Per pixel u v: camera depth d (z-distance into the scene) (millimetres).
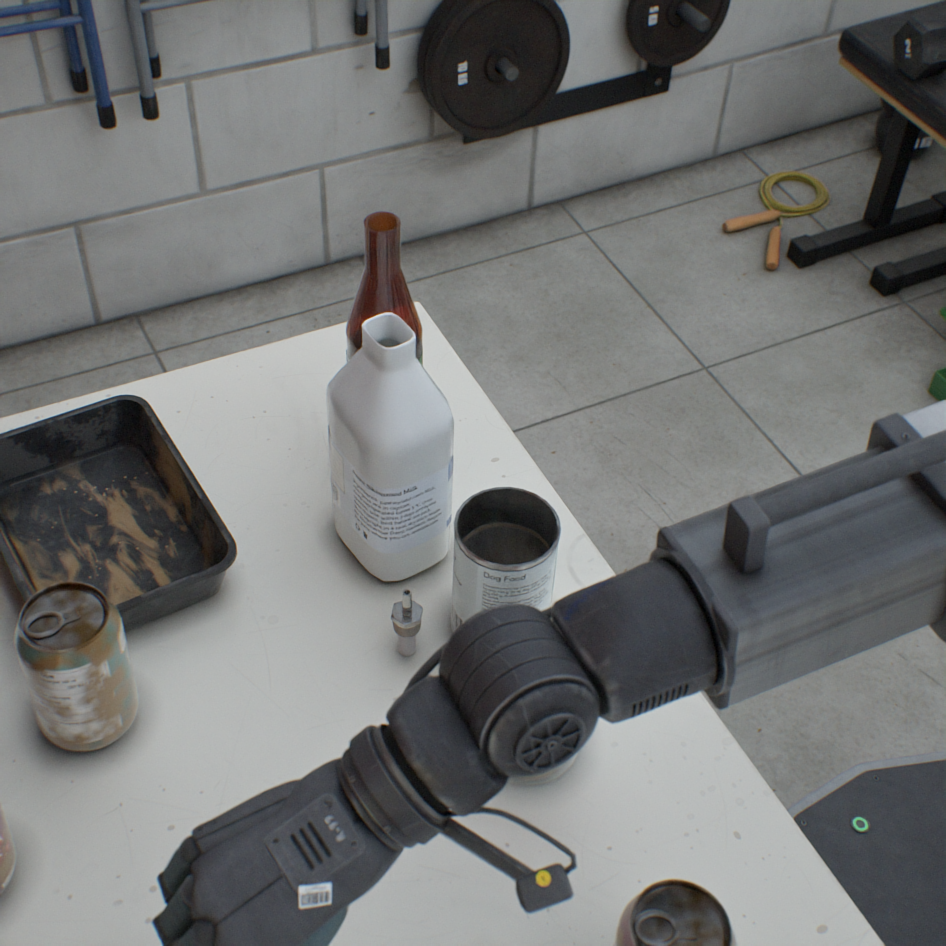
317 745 989
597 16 2697
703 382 2602
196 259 2644
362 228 2773
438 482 1030
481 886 922
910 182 3054
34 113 2317
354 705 1013
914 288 2809
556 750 719
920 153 3096
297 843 719
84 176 2428
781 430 2522
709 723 1014
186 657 1036
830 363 2650
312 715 1006
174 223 2570
